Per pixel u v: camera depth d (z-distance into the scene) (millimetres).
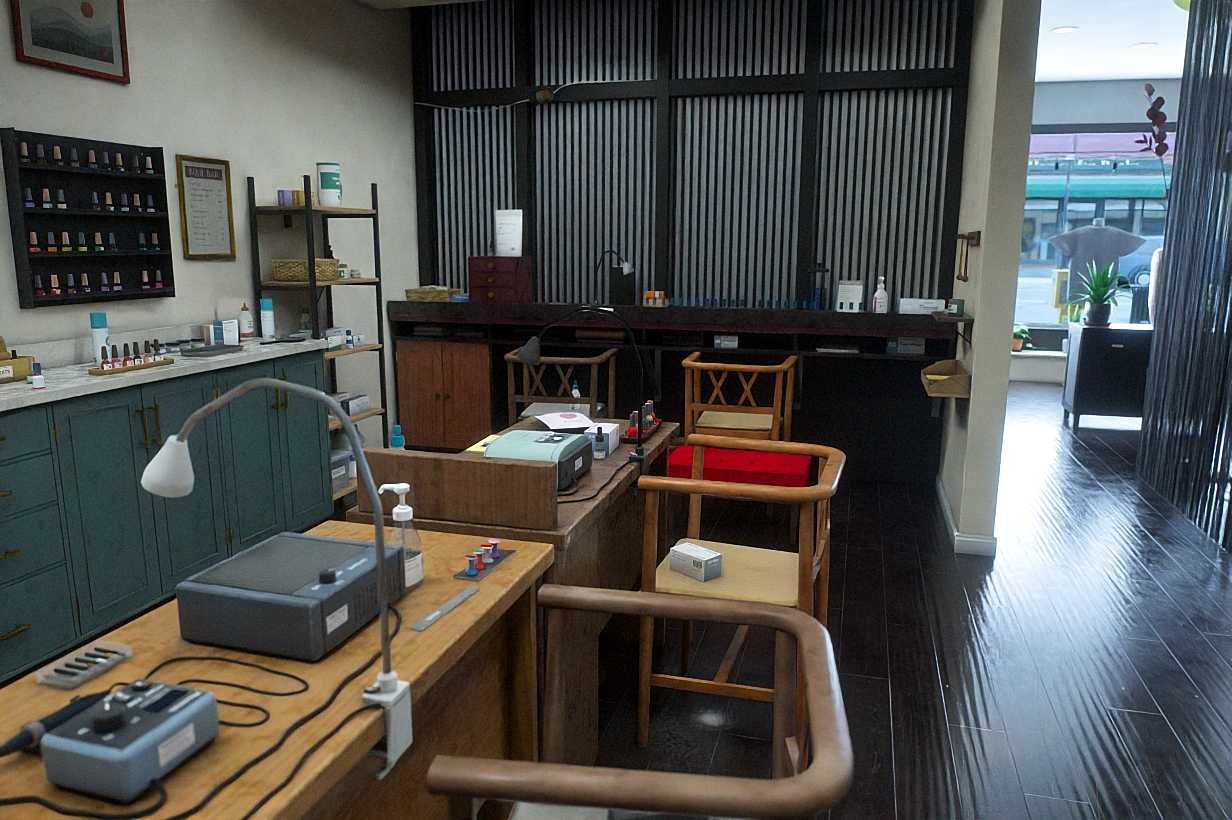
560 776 932
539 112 5130
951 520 3987
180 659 1173
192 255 3565
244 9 3790
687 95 4804
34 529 2498
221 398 1065
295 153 4202
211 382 3171
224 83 3704
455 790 932
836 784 922
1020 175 3435
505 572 1503
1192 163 4434
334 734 1001
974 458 3689
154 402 2914
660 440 2520
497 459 1741
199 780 910
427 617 1310
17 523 2444
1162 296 4779
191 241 3571
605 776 932
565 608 1428
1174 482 4424
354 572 1264
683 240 5028
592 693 2075
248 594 1181
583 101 5027
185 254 3538
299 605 1154
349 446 4404
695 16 4769
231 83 3745
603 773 938
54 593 2575
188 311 3590
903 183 4644
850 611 3163
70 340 3015
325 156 4438
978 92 3957
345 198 4635
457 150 5317
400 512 1404
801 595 2087
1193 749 2277
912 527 4109
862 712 2475
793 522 3853
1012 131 3414
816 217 4791
